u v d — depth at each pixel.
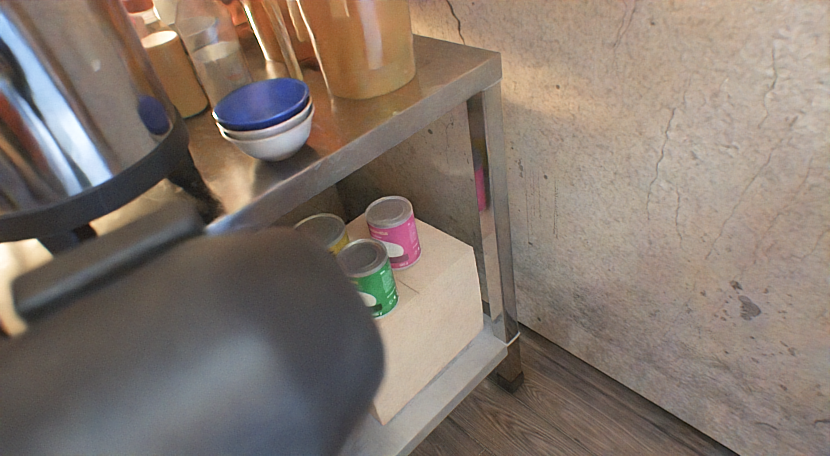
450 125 1.185
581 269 1.124
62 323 0.198
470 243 1.381
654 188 0.888
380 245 0.937
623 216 0.967
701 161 0.804
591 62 0.849
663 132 0.823
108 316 0.195
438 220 1.436
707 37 0.708
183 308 0.194
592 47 0.834
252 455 0.188
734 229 0.824
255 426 0.187
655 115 0.818
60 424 0.172
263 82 0.677
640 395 1.211
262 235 0.232
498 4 0.920
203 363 0.185
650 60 0.778
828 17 0.617
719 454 1.089
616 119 0.871
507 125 1.056
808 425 0.929
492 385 1.285
